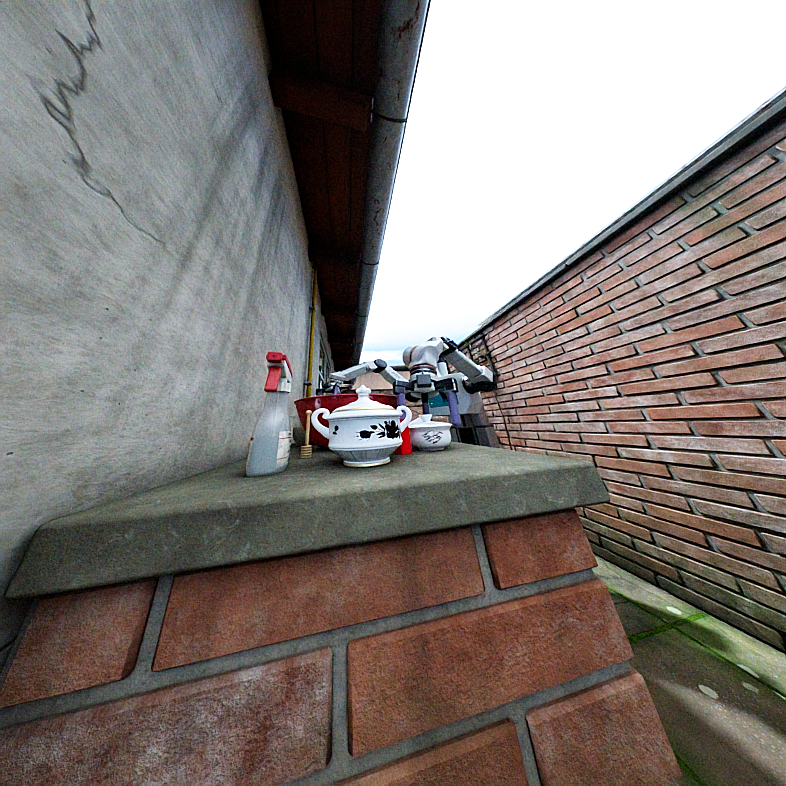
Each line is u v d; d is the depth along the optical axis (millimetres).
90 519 132
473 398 1053
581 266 1038
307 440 358
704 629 643
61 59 144
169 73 235
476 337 1883
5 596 113
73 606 124
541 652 151
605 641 160
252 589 140
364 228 1017
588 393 1018
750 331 608
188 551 132
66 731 107
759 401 601
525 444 1386
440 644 144
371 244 1080
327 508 154
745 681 518
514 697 139
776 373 574
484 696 137
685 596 735
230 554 135
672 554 765
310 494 157
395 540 165
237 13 396
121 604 127
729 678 525
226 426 333
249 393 415
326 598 144
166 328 225
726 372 650
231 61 371
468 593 158
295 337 808
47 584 117
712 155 651
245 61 426
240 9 409
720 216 657
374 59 570
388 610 147
